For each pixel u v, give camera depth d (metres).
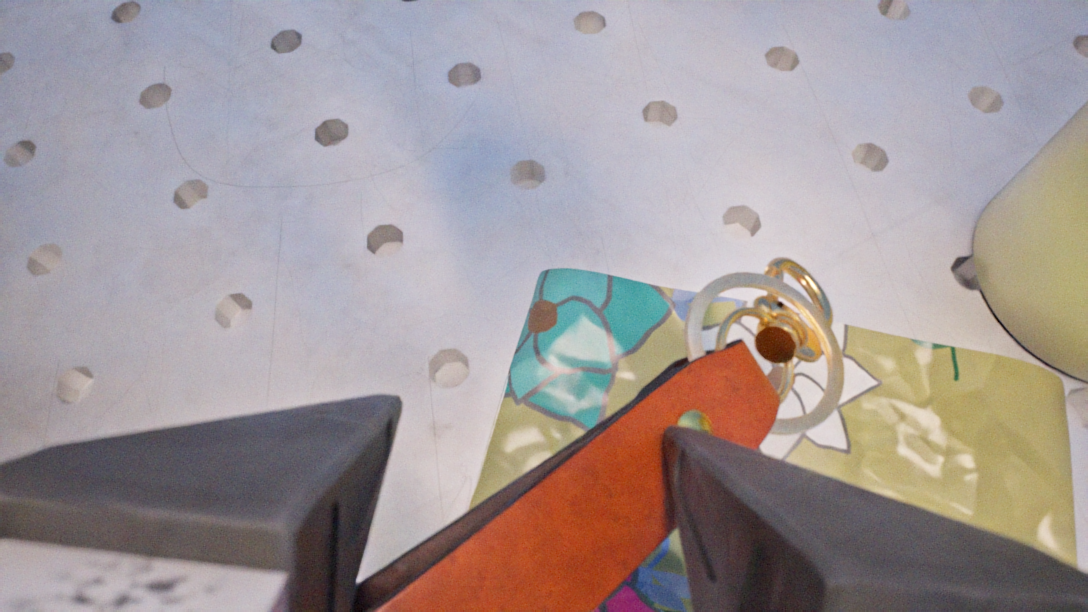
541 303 0.218
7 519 0.053
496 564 0.098
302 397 0.213
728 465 0.090
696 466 0.096
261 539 0.054
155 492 0.056
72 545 0.054
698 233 0.231
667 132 0.248
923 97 0.251
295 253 0.234
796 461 0.197
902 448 0.199
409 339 0.220
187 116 0.260
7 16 0.286
